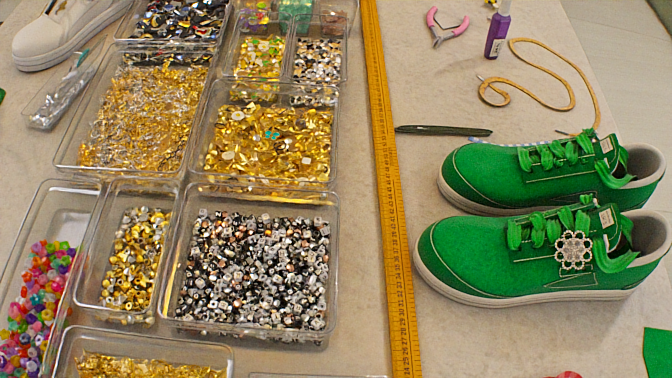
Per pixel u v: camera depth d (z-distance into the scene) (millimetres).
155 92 665
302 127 646
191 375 446
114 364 439
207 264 511
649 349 499
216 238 529
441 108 712
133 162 588
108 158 596
